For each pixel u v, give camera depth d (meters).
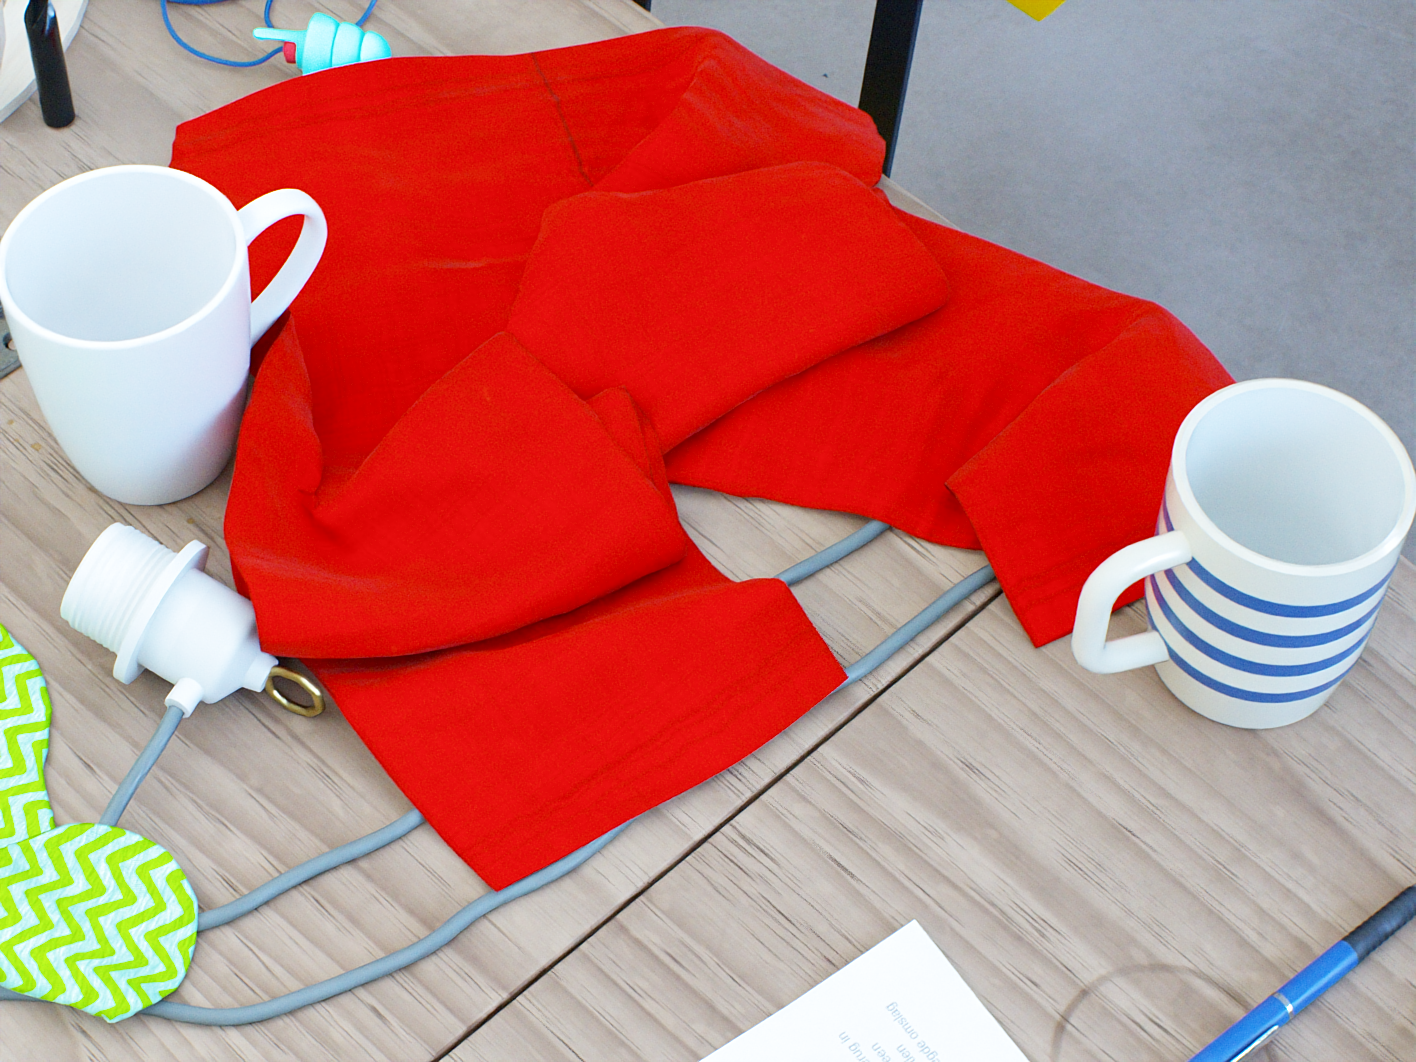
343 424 1.027
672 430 0.999
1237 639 0.901
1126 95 2.179
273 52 1.124
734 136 1.082
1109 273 2.072
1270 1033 0.873
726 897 0.917
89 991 0.884
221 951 0.910
